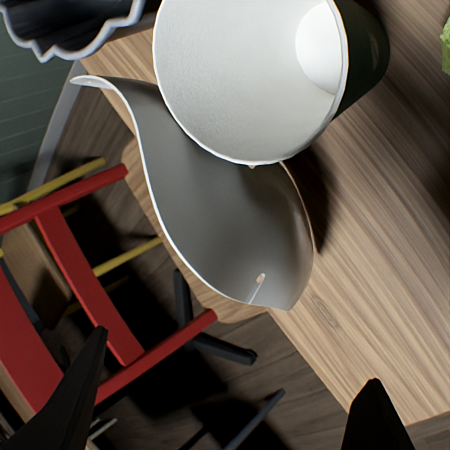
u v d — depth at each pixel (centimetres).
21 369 62.7
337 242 28.6
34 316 243.6
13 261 152.6
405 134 23.0
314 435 150.1
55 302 137.9
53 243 74.4
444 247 23.7
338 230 28.2
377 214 26.0
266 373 153.5
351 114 24.8
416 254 25.1
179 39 18.6
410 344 27.3
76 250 77.0
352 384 31.9
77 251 77.0
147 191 85.7
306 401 145.8
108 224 181.9
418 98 21.7
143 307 185.0
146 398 224.7
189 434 211.6
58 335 274.6
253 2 19.9
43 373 64.8
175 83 19.0
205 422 195.4
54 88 150.7
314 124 19.5
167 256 164.0
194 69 19.7
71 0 31.8
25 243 137.2
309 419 148.4
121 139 157.1
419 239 24.6
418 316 26.3
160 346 77.2
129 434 269.4
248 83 21.8
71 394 7.2
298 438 156.7
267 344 147.4
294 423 154.6
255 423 136.7
